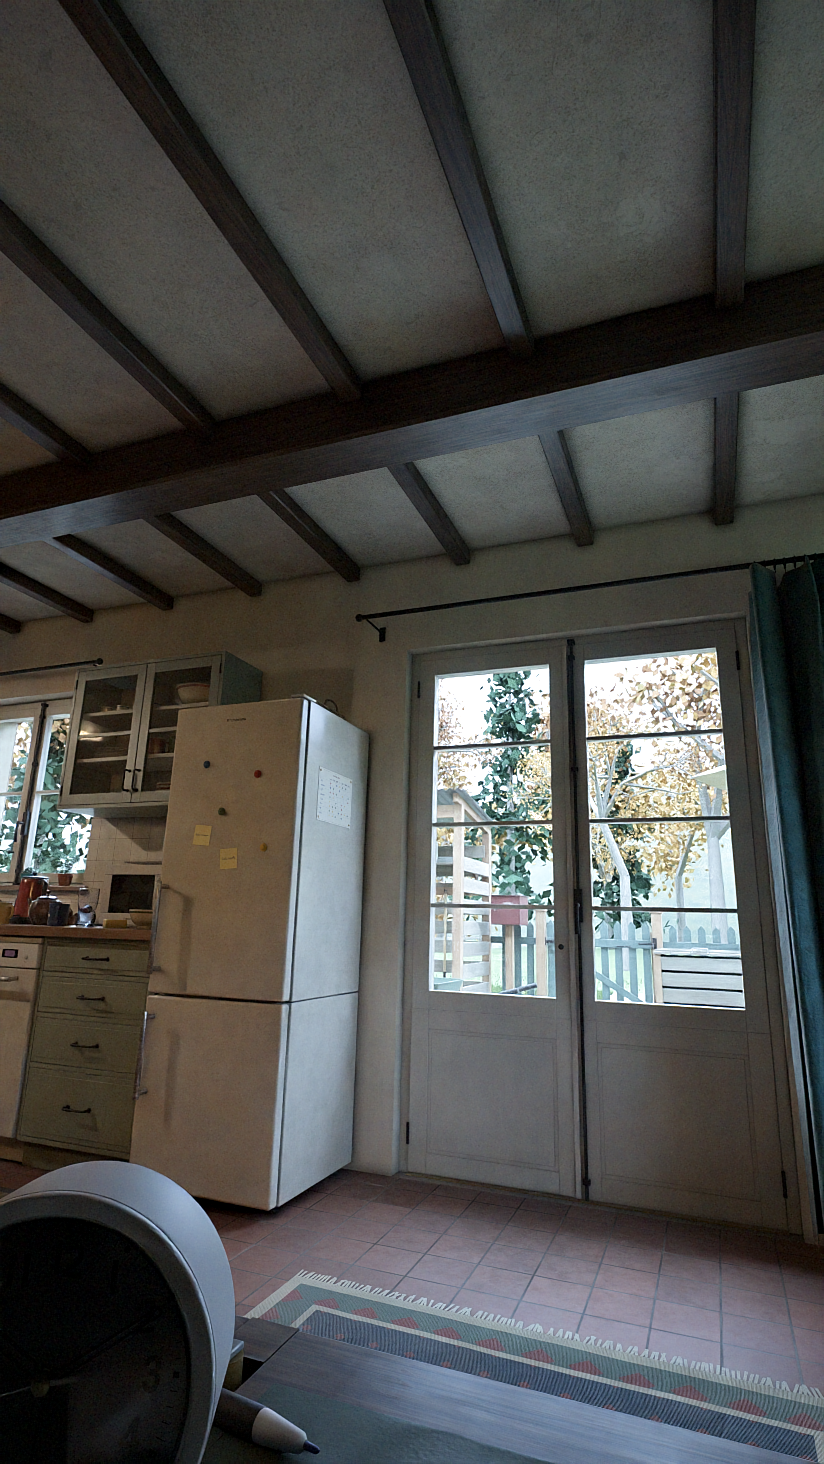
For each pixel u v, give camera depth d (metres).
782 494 2.996
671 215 1.843
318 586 3.785
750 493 2.995
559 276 2.024
